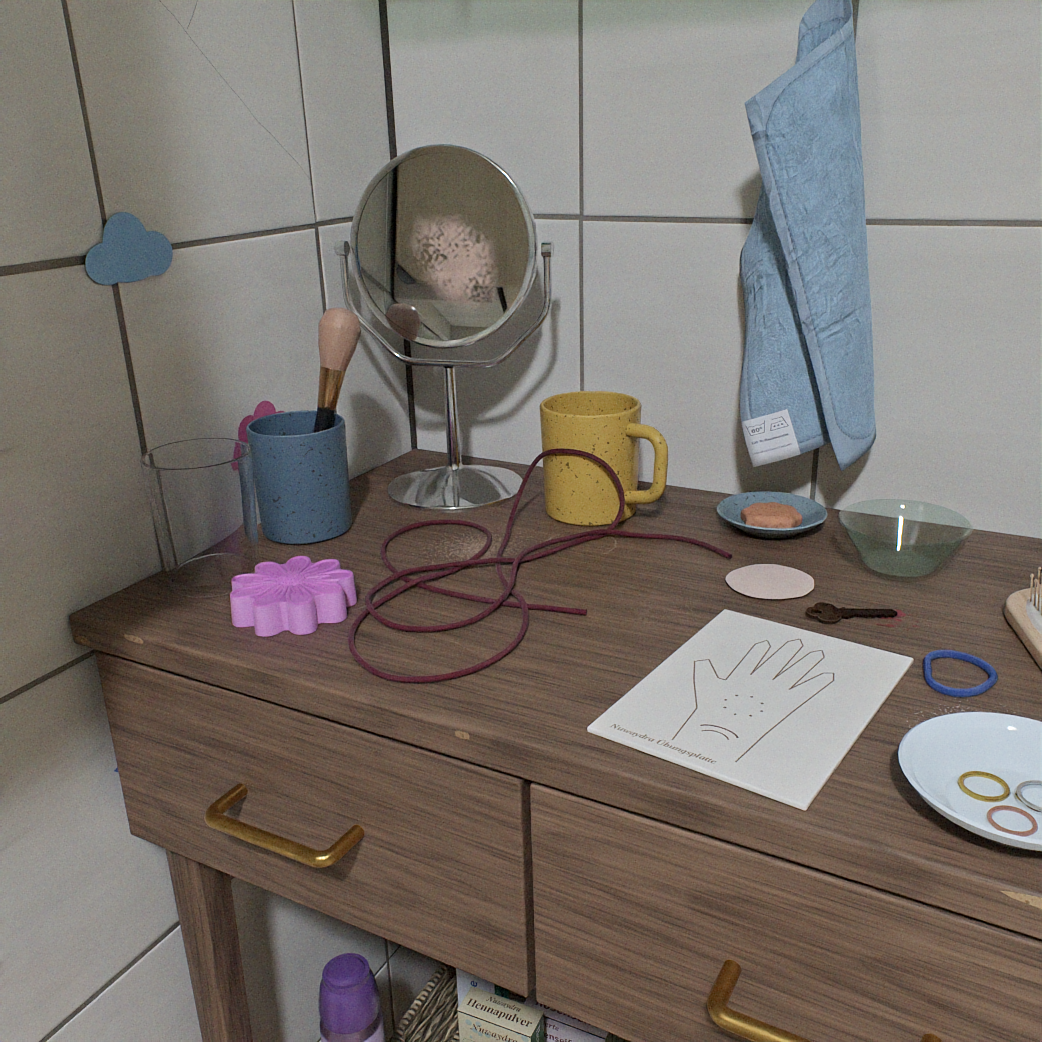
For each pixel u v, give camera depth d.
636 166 0.795
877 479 0.787
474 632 0.625
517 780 0.526
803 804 0.457
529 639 0.615
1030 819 0.441
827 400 0.715
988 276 0.704
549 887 0.539
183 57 0.686
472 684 0.567
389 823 0.584
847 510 0.806
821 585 0.674
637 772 0.487
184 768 0.662
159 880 0.782
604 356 0.862
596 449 0.756
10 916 0.670
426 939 0.602
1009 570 0.688
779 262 0.715
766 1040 0.457
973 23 0.661
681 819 0.480
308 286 0.825
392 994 1.121
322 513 0.758
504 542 0.746
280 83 0.766
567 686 0.562
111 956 0.752
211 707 0.627
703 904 0.493
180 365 0.721
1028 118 0.664
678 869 0.493
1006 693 0.545
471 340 0.806
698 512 0.804
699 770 0.485
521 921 0.558
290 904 0.932
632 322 0.840
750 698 0.539
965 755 0.480
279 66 0.762
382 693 0.561
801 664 0.571
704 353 0.819
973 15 0.660
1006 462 0.738
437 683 0.569
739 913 0.484
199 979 0.784
